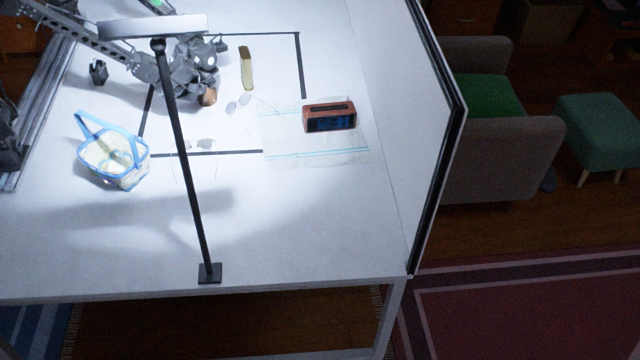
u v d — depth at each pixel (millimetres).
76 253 1364
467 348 2010
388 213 1500
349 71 1979
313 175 1594
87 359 1925
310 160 1637
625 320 2115
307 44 2098
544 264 2297
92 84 1868
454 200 2296
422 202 1251
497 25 3736
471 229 2425
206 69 1621
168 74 866
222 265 1357
